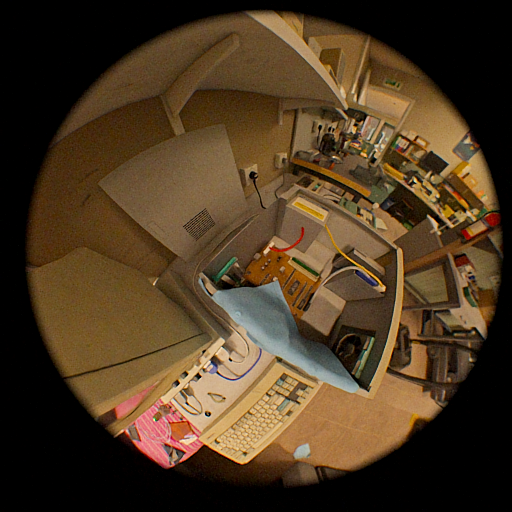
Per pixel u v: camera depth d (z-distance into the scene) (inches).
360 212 17.52
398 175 41.99
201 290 13.06
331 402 18.29
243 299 6.84
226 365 8.85
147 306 4.85
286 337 5.11
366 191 18.51
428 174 31.91
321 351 6.69
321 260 15.07
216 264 8.07
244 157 15.01
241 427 4.35
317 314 11.62
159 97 3.09
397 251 7.30
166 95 3.10
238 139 11.92
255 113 10.32
